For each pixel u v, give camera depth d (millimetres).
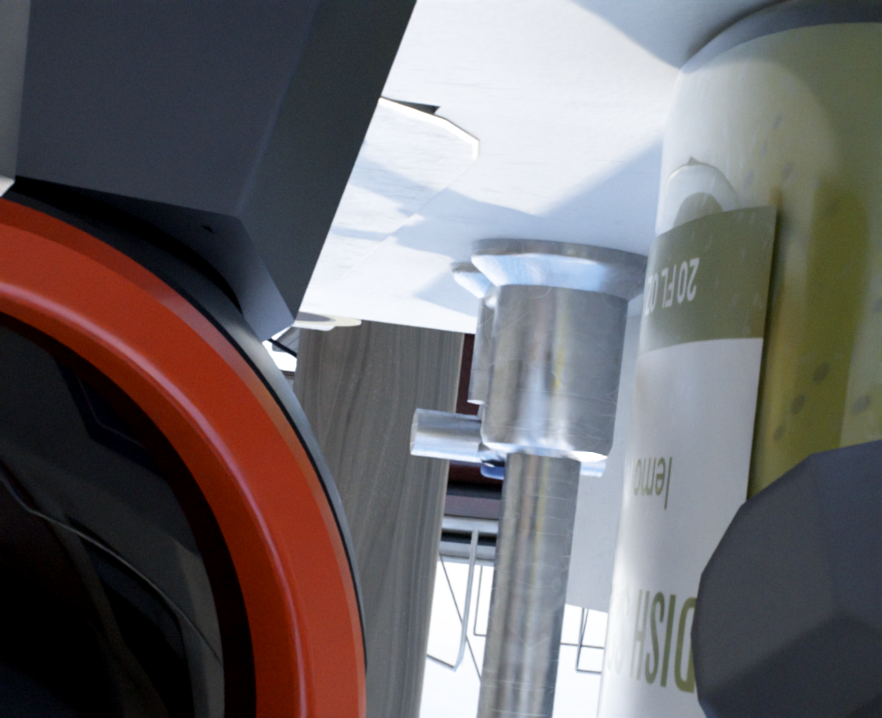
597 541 755
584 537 775
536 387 591
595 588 749
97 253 187
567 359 591
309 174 209
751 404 303
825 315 298
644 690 320
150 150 192
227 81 194
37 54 186
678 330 326
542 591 595
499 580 598
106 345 187
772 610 81
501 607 597
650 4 327
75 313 185
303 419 204
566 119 421
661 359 333
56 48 186
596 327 594
